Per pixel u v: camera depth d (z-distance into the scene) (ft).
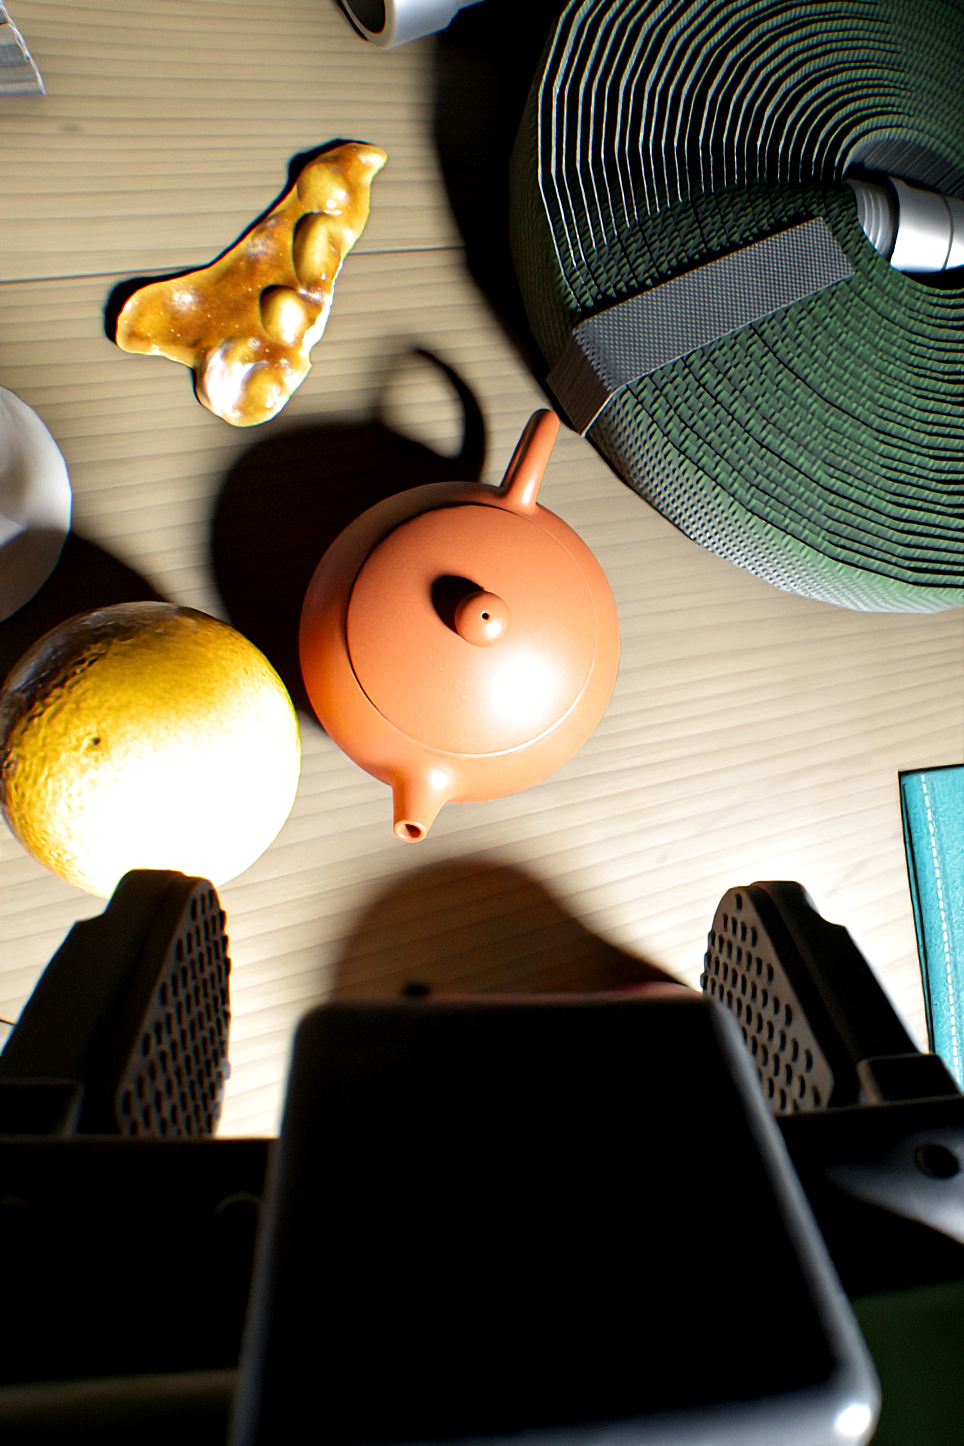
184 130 0.858
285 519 0.913
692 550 1.105
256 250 0.883
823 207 1.014
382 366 0.954
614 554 1.065
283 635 0.912
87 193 0.820
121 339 0.823
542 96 0.887
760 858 1.136
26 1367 0.181
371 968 0.944
